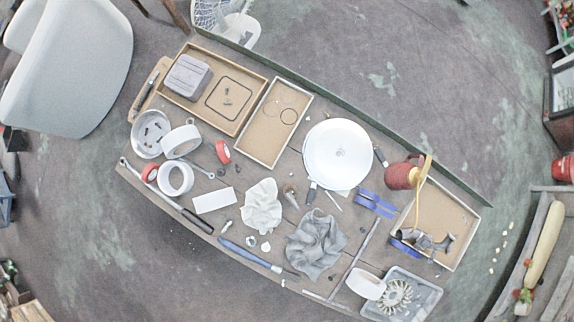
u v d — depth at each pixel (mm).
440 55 1259
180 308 1123
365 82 1238
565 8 914
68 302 1098
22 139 1123
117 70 1130
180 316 1118
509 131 1215
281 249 629
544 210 982
